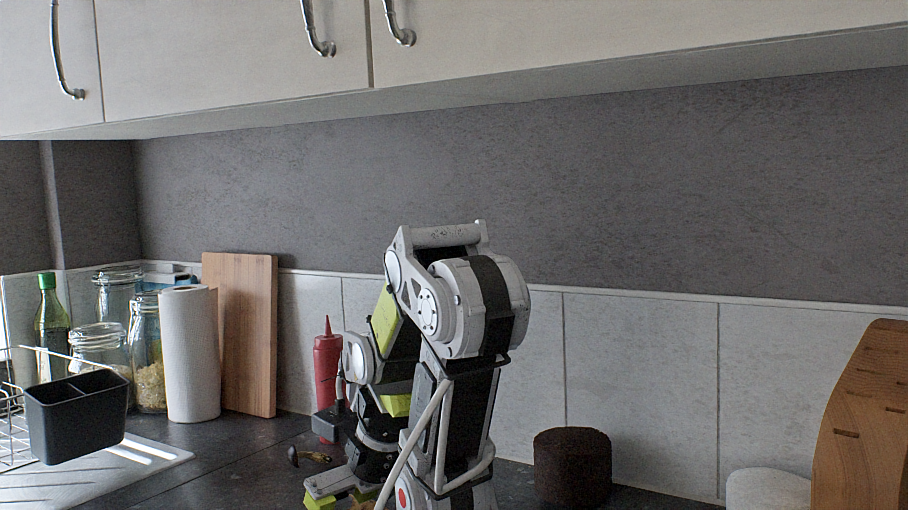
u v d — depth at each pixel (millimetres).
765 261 864
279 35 823
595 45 615
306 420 1306
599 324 988
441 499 621
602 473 924
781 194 845
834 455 652
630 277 963
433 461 638
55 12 1025
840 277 820
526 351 1058
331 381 1171
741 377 889
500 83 765
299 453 1095
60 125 1113
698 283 913
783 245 850
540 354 1046
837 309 818
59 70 1034
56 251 1465
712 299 896
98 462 1175
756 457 891
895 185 779
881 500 619
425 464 633
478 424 639
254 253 1381
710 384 912
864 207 798
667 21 578
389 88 755
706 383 915
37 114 1148
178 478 1077
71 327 1464
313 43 759
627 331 966
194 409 1313
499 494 981
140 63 977
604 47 610
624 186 952
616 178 956
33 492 1069
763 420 881
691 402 929
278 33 823
